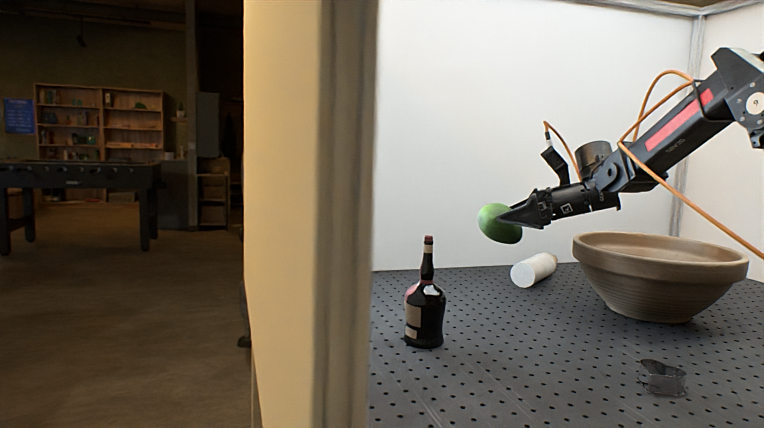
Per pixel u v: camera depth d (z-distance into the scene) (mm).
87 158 7866
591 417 539
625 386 614
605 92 1256
